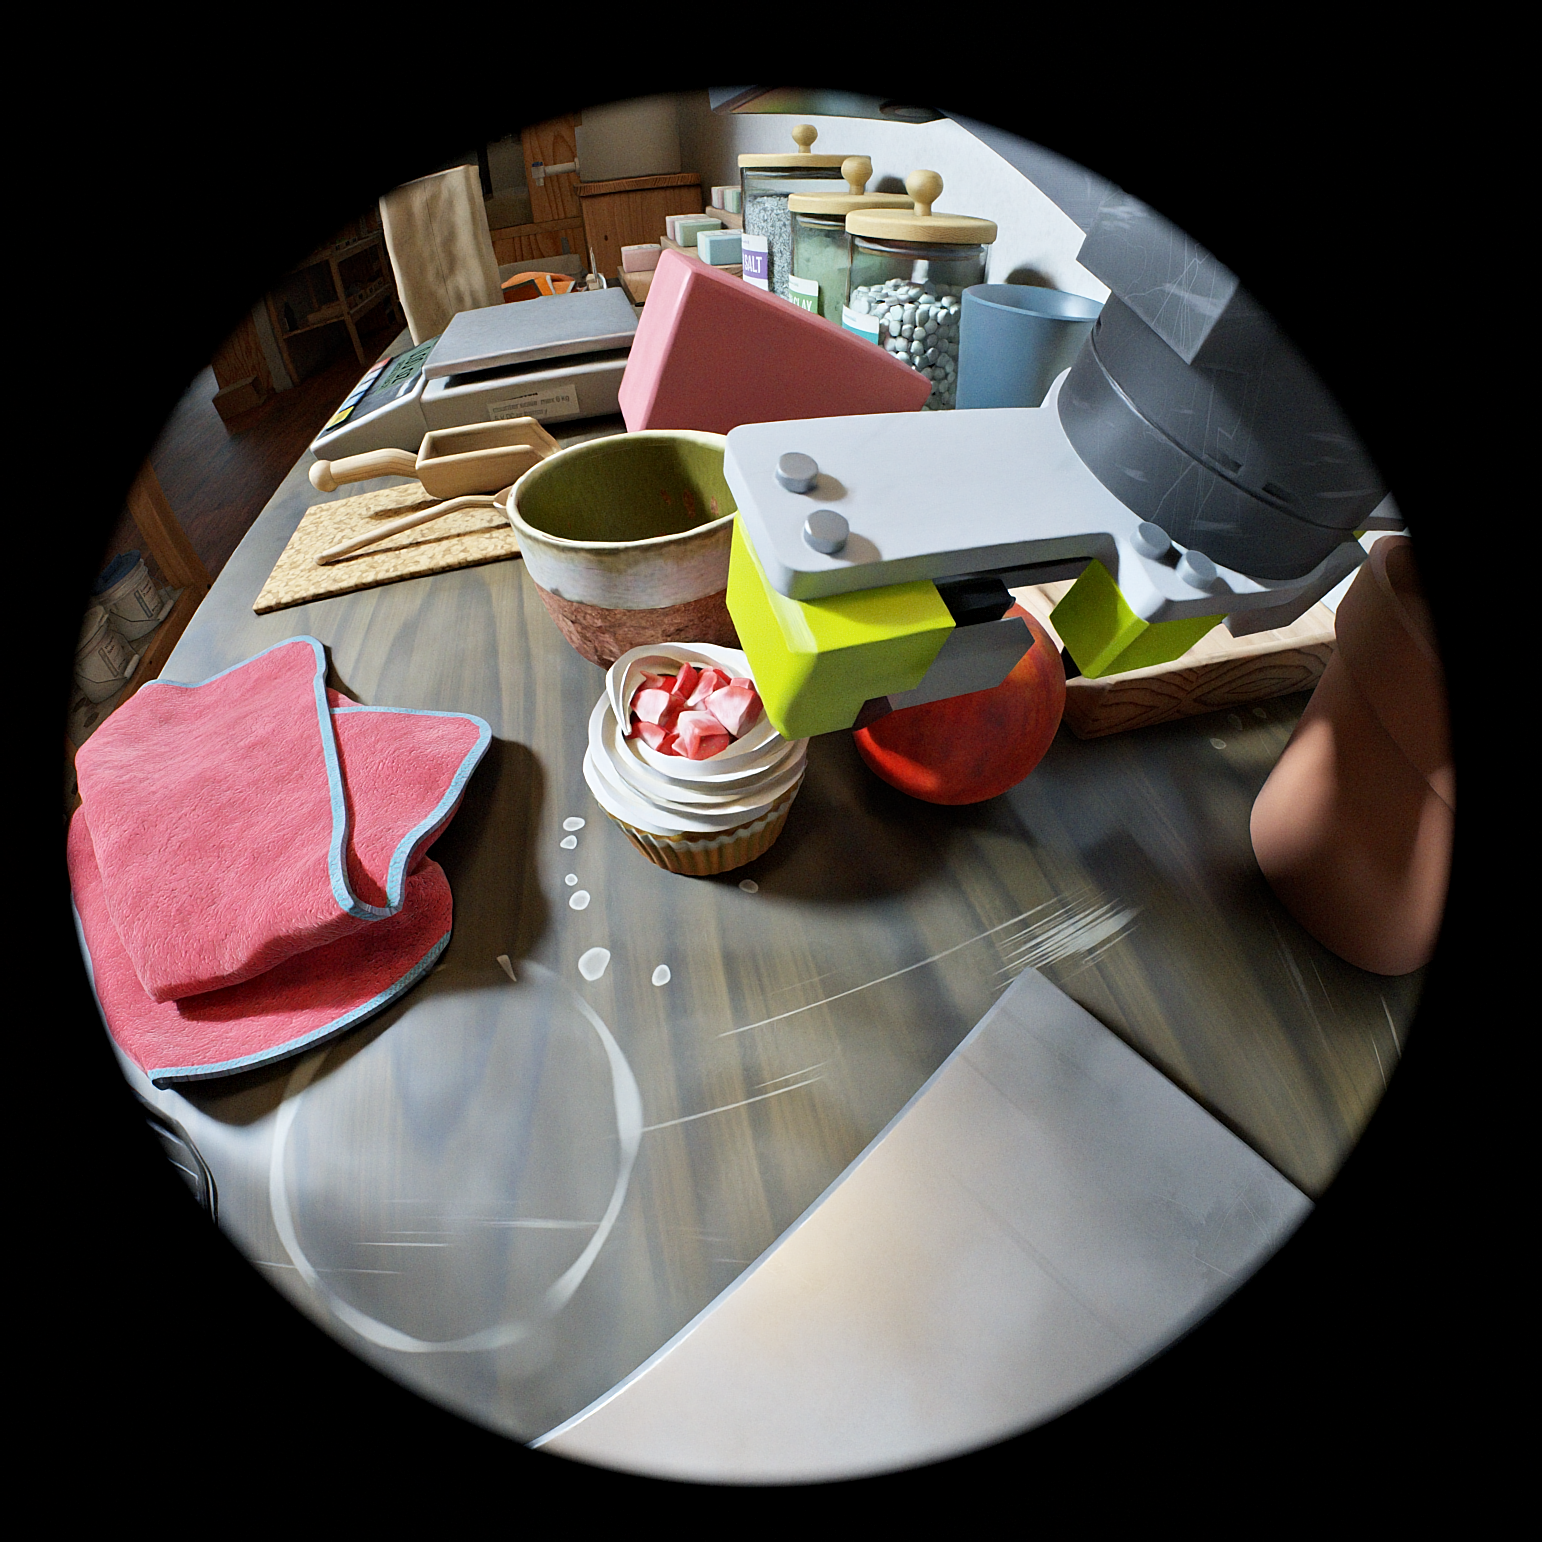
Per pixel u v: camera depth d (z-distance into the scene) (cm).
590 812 20.1
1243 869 18.0
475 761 19.4
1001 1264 10.9
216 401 350.5
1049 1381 9.4
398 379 41.3
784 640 7.6
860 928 17.3
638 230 111.9
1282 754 17.6
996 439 8.7
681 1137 14.0
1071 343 25.4
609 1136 14.0
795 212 39.1
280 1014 15.4
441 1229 12.6
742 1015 15.8
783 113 12.5
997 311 25.6
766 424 8.2
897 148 44.7
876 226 30.8
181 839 16.8
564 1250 12.4
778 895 18.0
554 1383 10.7
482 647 26.0
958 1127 12.6
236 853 16.6
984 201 37.5
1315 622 22.6
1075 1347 9.7
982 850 18.8
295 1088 14.5
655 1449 8.9
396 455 32.0
